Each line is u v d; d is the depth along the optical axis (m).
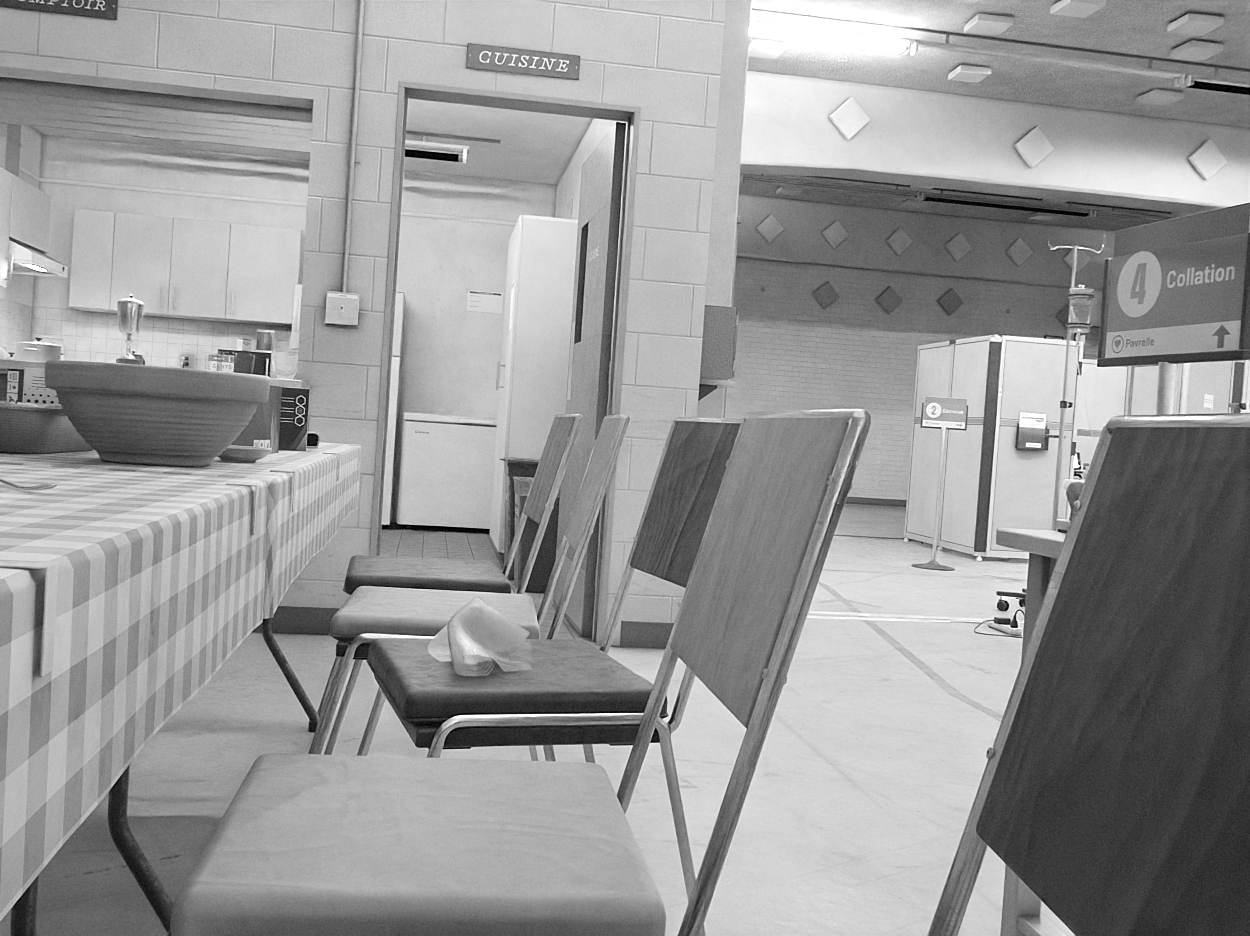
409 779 1.234
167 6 4.317
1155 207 12.077
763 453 1.215
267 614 1.494
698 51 4.612
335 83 4.414
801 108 11.143
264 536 1.427
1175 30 9.099
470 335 9.422
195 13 4.332
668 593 4.668
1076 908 0.609
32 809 0.608
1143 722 0.605
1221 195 11.810
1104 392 11.155
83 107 4.473
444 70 4.471
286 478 1.592
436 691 1.648
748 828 2.585
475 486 8.861
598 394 4.754
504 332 7.526
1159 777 0.575
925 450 10.579
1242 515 0.580
